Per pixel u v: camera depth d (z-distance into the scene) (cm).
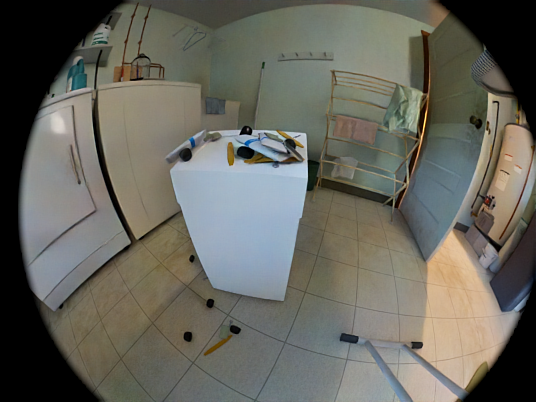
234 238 36.3
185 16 49.9
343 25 62.0
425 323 35.3
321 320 45.7
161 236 74.4
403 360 25.4
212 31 92.5
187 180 28.7
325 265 69.4
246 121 153.0
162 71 80.2
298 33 81.3
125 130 42.1
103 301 29.5
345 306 50.3
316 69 99.5
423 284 53.6
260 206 30.4
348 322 44.1
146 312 36.2
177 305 43.6
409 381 16.9
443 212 59.7
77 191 25.3
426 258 66.1
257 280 45.5
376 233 93.1
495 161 44.2
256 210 31.0
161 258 61.2
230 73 126.7
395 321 40.7
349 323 43.7
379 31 52.1
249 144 27.0
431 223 70.0
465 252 68.9
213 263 43.6
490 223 49.8
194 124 82.4
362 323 43.0
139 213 63.5
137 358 19.6
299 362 32.3
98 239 39.7
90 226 34.9
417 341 29.8
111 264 47.2
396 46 54.8
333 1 43.2
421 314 39.7
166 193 79.6
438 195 67.1
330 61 90.4
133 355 19.6
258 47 100.9
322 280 61.8
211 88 144.0
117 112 33.8
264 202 29.8
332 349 35.6
